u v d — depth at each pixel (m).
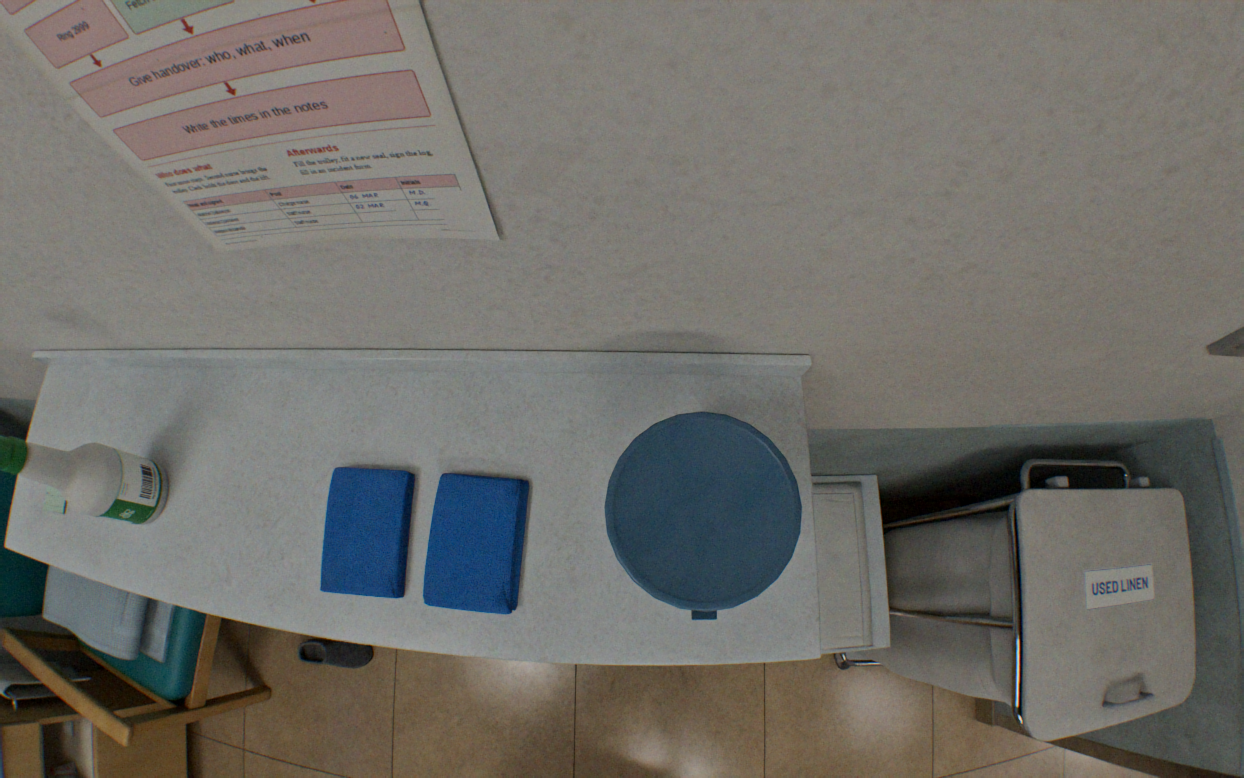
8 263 0.271
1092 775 1.229
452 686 1.416
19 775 0.563
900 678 1.424
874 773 1.311
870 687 1.417
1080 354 0.438
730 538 0.300
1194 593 0.696
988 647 0.768
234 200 0.246
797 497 0.308
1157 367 0.465
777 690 1.423
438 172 0.240
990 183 0.233
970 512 0.933
